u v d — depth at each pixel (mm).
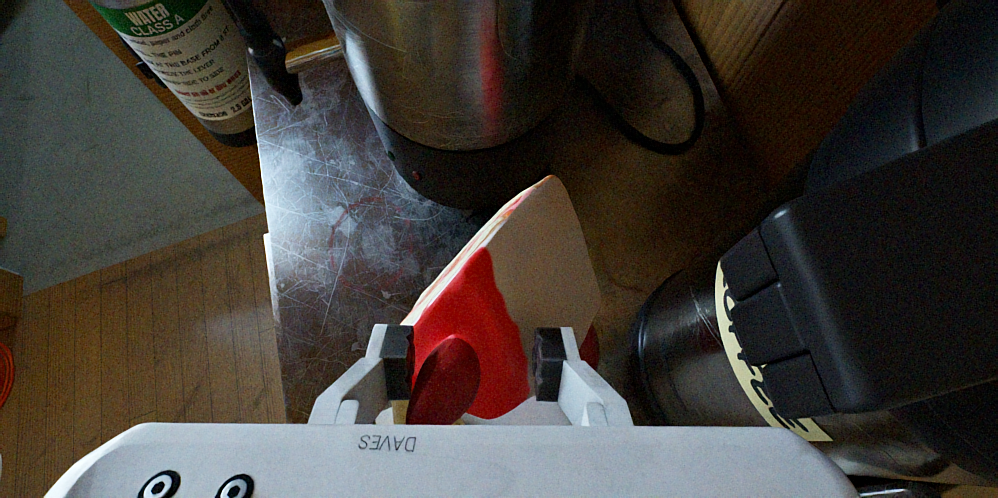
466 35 241
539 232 173
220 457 104
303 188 473
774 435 115
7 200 1488
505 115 308
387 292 438
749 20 459
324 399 128
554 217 179
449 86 275
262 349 1330
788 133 446
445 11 227
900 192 105
